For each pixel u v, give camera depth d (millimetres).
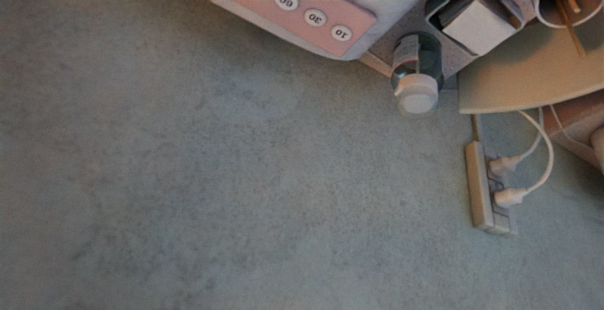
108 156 216
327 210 299
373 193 342
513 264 434
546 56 465
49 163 196
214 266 224
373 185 347
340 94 383
